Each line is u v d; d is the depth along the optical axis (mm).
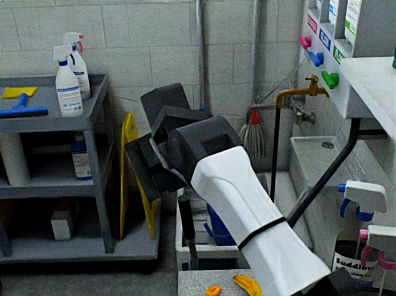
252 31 2171
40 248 2275
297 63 2256
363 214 904
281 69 2272
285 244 489
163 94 609
